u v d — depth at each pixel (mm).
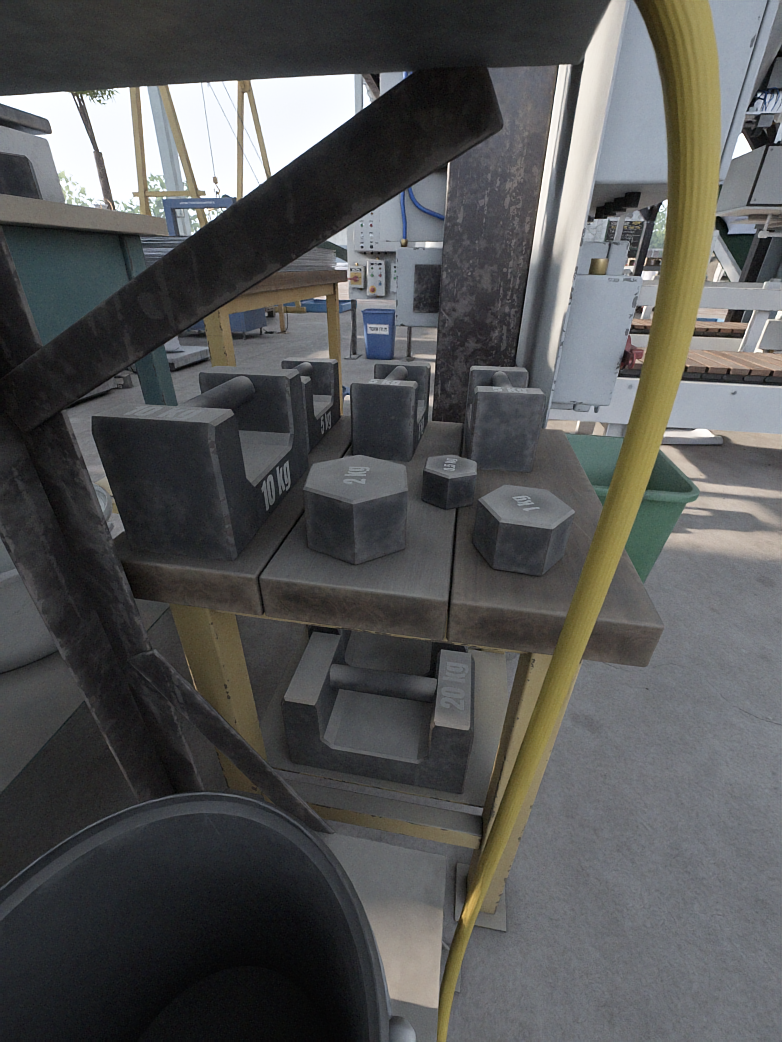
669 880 641
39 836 680
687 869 653
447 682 539
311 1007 343
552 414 1835
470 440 480
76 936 270
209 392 357
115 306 214
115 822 271
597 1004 530
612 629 288
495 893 568
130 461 304
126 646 357
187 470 300
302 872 274
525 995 537
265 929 334
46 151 592
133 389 3090
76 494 285
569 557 345
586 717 877
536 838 689
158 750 434
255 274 196
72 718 860
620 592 309
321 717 527
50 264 552
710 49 118
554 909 611
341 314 7867
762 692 932
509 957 568
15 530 271
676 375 161
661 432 172
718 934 588
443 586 312
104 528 296
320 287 1507
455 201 711
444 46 137
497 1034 509
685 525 1540
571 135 647
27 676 702
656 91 522
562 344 588
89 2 115
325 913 267
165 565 331
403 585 313
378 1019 202
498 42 134
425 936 385
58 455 272
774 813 722
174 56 145
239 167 7034
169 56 145
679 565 1331
